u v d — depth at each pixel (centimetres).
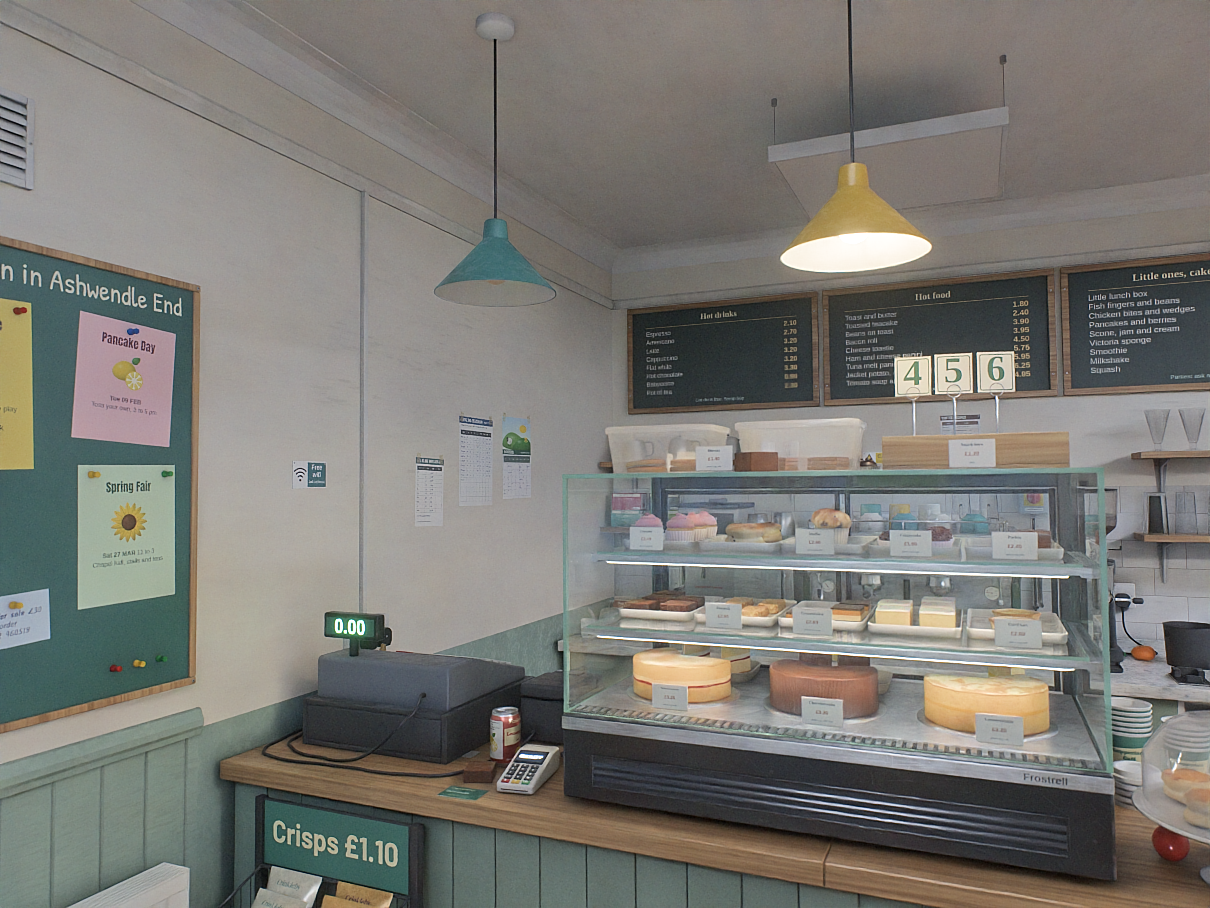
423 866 166.3
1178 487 308.4
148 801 173.0
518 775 167.9
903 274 347.4
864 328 353.4
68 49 160.2
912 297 346.2
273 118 208.5
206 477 187.9
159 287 176.9
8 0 150.4
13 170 150.6
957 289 339.5
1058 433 138.6
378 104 237.9
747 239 371.4
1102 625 126.2
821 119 253.4
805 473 144.2
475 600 286.9
